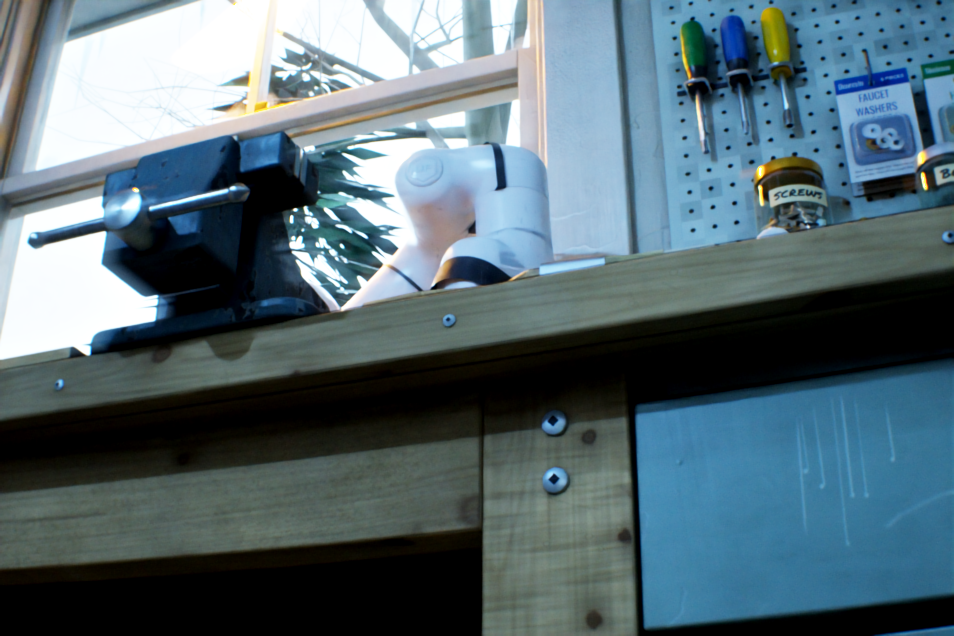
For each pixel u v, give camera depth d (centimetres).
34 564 80.2
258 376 73.9
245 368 74.5
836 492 63.5
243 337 75.6
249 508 76.1
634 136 151.4
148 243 73.5
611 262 68.8
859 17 144.8
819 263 64.1
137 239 73.0
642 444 68.7
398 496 72.7
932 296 63.6
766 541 63.8
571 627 65.5
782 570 62.8
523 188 128.6
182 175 77.8
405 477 73.1
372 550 73.8
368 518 72.8
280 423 78.0
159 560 77.0
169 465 79.7
